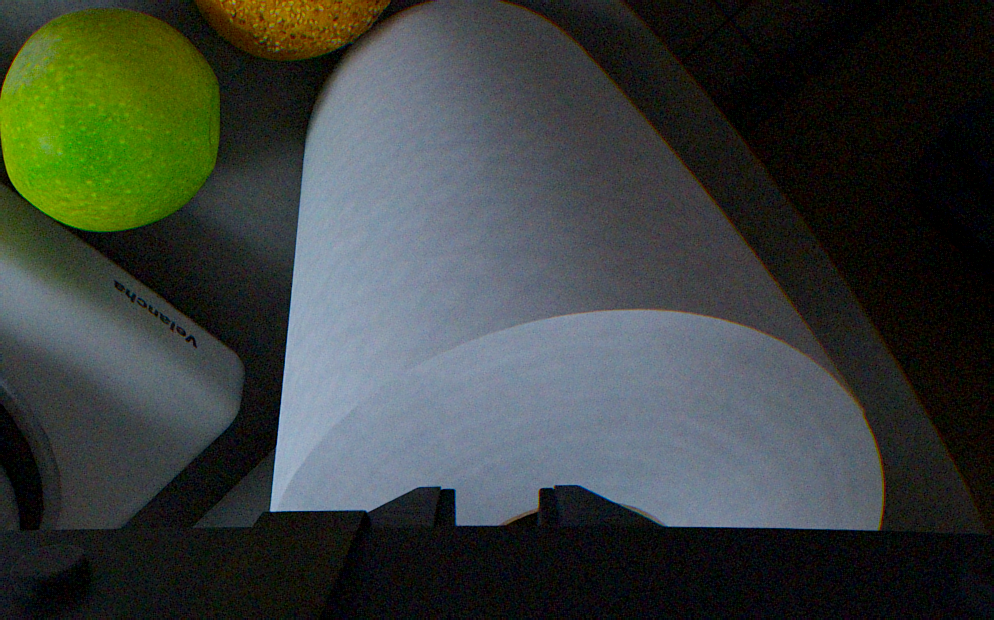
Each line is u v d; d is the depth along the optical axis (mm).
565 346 118
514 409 128
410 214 157
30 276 305
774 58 871
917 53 657
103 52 234
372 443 138
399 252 151
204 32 277
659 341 114
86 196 260
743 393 118
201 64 250
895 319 635
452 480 142
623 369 119
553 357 119
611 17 247
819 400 115
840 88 774
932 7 623
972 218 482
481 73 191
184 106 246
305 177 255
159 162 253
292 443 155
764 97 892
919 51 653
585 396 124
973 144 475
